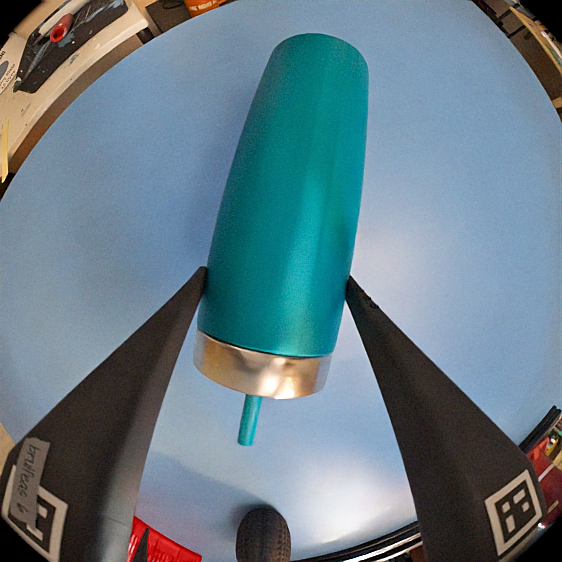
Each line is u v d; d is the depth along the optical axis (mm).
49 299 225
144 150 204
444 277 226
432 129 202
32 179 200
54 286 223
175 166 208
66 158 200
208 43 184
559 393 274
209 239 218
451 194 213
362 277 225
